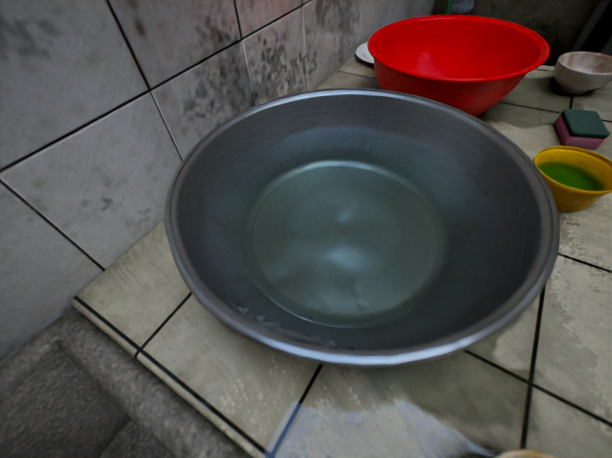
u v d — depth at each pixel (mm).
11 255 334
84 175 365
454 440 283
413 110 444
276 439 293
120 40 342
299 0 576
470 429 288
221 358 345
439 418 295
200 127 490
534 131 577
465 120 398
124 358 358
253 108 447
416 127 453
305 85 719
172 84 417
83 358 358
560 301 362
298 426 298
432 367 323
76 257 398
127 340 366
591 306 356
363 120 486
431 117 431
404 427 292
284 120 477
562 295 366
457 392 307
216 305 249
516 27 617
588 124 530
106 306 398
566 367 317
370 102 466
